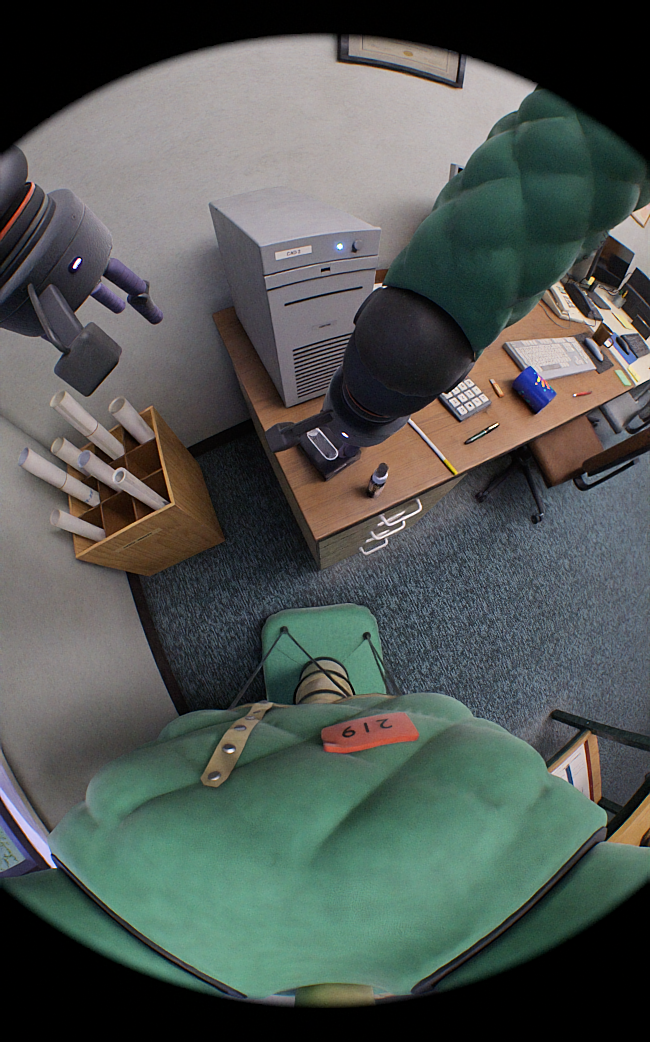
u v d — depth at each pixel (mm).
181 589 1236
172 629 1186
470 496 1350
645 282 684
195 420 1178
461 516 1323
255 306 441
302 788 115
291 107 182
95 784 98
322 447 572
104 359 93
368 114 219
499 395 632
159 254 487
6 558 499
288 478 574
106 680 712
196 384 1001
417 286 120
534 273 77
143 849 62
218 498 1350
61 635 615
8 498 560
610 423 1030
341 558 1107
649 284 661
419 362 143
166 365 850
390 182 469
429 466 581
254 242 272
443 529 1307
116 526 885
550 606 1194
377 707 245
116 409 779
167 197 343
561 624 1166
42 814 192
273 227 282
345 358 200
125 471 685
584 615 1170
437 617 1201
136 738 679
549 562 1255
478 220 67
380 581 1247
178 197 357
